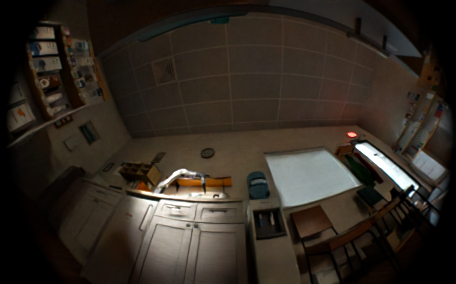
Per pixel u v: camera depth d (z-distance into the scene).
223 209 0.706
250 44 1.768
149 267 0.323
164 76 2.104
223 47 1.813
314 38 1.550
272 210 0.866
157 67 1.948
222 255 0.437
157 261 0.366
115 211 0.597
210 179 1.395
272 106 2.500
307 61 1.860
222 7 0.111
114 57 1.645
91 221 0.497
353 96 2.160
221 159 1.994
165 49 1.758
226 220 0.628
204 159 2.022
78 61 0.456
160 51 1.768
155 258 0.379
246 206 1.197
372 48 0.078
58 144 0.815
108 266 0.233
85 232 0.385
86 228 0.419
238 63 1.993
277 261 0.462
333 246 0.330
